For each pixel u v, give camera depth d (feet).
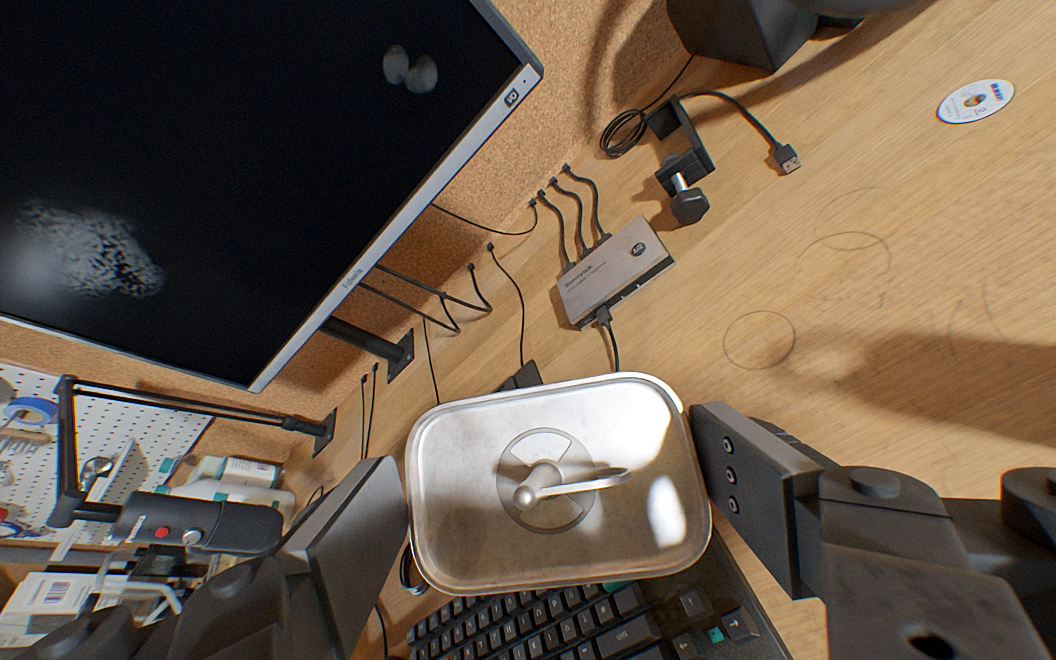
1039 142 0.869
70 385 1.925
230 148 1.040
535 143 2.133
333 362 2.899
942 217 0.935
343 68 0.940
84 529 3.533
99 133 0.979
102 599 3.854
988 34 1.023
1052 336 0.745
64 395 1.872
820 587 0.194
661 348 1.321
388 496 0.312
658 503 0.319
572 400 0.350
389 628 1.695
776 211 1.233
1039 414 0.719
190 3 0.824
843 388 0.935
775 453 0.222
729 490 0.268
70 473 1.346
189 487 2.609
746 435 0.247
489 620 1.226
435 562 0.338
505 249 2.313
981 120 0.959
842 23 1.300
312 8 0.854
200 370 1.666
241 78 0.931
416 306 2.709
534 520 0.332
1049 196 0.824
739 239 1.283
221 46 0.883
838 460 0.889
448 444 0.360
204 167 1.068
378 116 1.027
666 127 1.688
